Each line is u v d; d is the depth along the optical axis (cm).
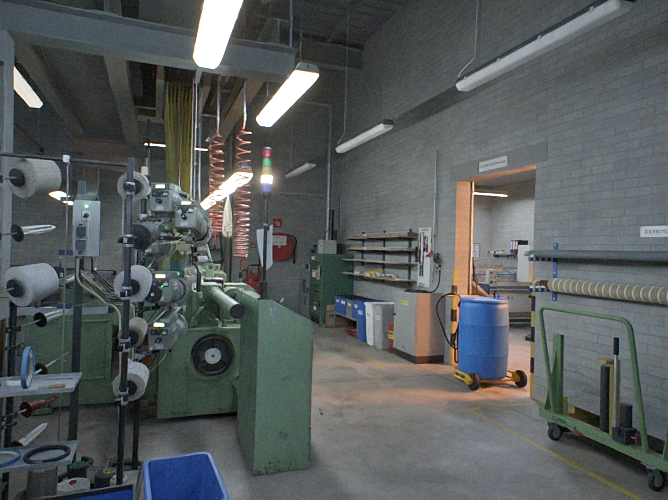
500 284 994.3
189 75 662.9
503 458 344.9
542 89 488.8
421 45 713.8
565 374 452.5
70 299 424.2
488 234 1244.0
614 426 322.1
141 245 251.8
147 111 681.8
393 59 796.8
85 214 297.3
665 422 362.6
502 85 544.7
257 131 1028.5
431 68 685.9
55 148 913.4
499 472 322.8
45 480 262.6
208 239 351.7
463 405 460.5
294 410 315.6
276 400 311.5
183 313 365.3
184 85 503.9
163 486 198.8
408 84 746.9
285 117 1061.2
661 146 374.5
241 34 843.8
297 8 788.3
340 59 906.0
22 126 895.8
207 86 502.3
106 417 405.8
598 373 420.0
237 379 399.3
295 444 316.0
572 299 446.8
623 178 402.8
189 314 451.4
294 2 767.9
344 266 919.5
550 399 376.7
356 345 734.7
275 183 1054.5
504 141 538.5
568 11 462.3
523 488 302.3
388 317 709.0
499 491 297.3
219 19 231.1
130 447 347.0
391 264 713.6
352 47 903.9
